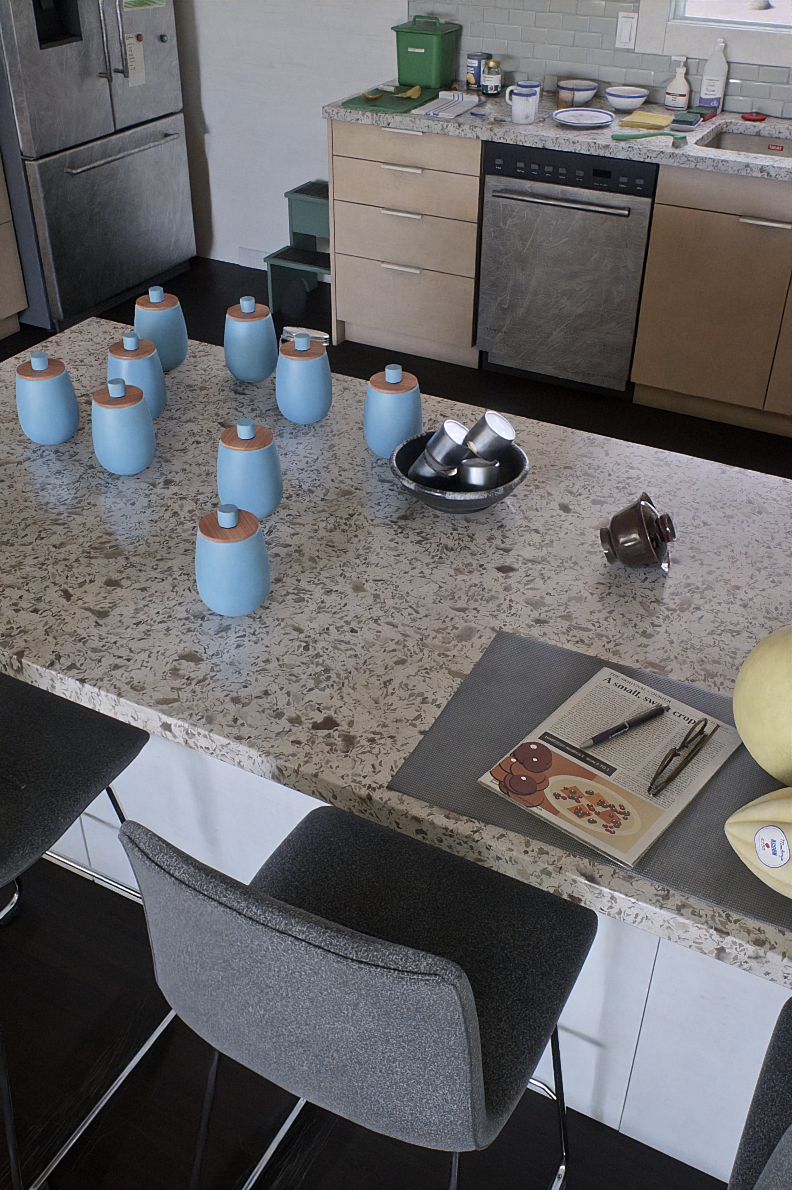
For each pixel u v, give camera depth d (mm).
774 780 1313
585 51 4174
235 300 5022
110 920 2273
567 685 1450
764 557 1697
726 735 1369
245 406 2102
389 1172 1862
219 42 4867
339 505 1814
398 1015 1050
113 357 1971
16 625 1550
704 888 1183
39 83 4161
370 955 1012
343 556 1693
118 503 1815
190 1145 1897
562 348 4148
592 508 1810
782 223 3565
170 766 2006
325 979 1054
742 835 1167
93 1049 2041
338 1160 1878
